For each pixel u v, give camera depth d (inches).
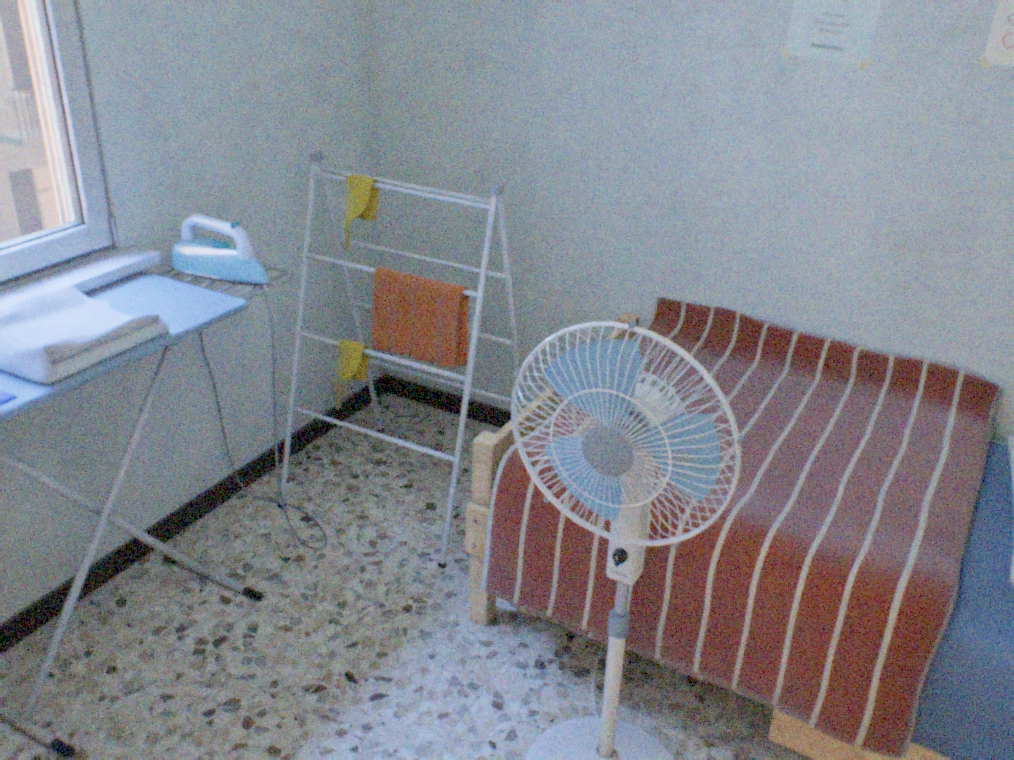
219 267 94.92
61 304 85.16
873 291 105.83
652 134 111.13
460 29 117.85
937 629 74.96
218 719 89.81
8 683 93.00
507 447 96.44
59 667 94.98
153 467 108.62
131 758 85.70
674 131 109.74
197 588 105.78
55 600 100.55
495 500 89.62
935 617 75.11
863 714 77.59
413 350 108.49
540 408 101.40
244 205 110.92
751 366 110.22
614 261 119.74
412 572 109.31
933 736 78.93
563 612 89.55
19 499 94.12
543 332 128.95
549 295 126.26
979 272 99.92
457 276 132.30
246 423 120.71
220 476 118.92
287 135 114.32
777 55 101.32
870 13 95.66
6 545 94.15
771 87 102.83
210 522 116.37
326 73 117.68
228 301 90.33
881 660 76.34
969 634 75.73
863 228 103.79
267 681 94.12
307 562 110.28
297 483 124.28
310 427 131.91
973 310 101.62
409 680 94.80
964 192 97.73
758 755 88.22
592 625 88.33
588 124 114.47
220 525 115.91
